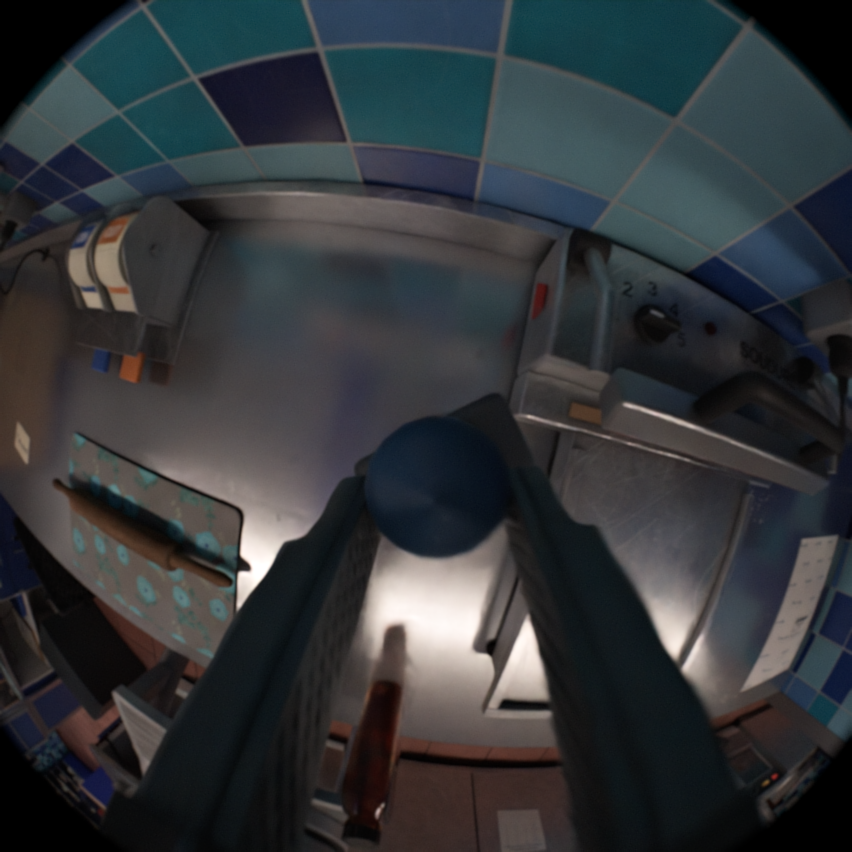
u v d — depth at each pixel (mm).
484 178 249
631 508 280
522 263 342
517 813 832
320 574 59
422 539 74
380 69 142
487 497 74
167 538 326
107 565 347
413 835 687
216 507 342
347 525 75
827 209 84
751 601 335
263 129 205
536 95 144
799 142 59
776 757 535
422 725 344
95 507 314
